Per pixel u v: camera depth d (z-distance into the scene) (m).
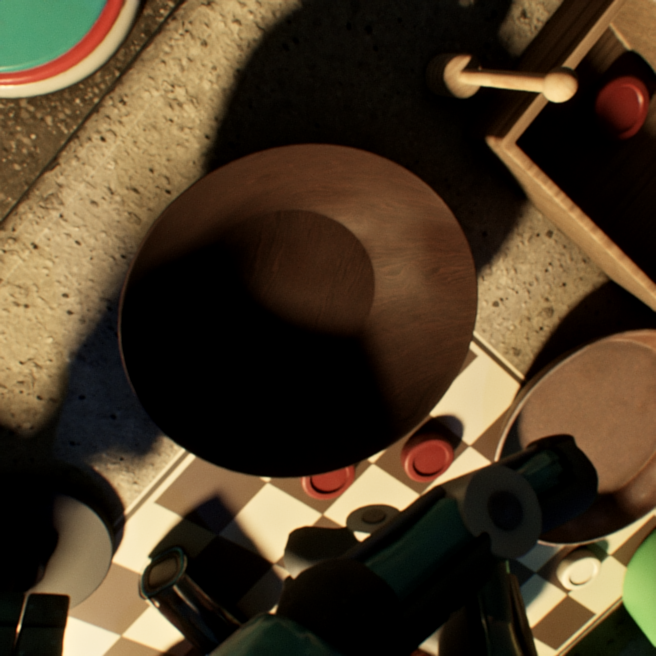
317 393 0.359
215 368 0.338
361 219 0.326
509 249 0.369
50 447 0.342
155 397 0.299
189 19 0.278
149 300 0.292
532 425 0.424
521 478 0.075
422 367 0.345
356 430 0.349
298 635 0.057
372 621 0.060
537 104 0.288
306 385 0.360
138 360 0.290
